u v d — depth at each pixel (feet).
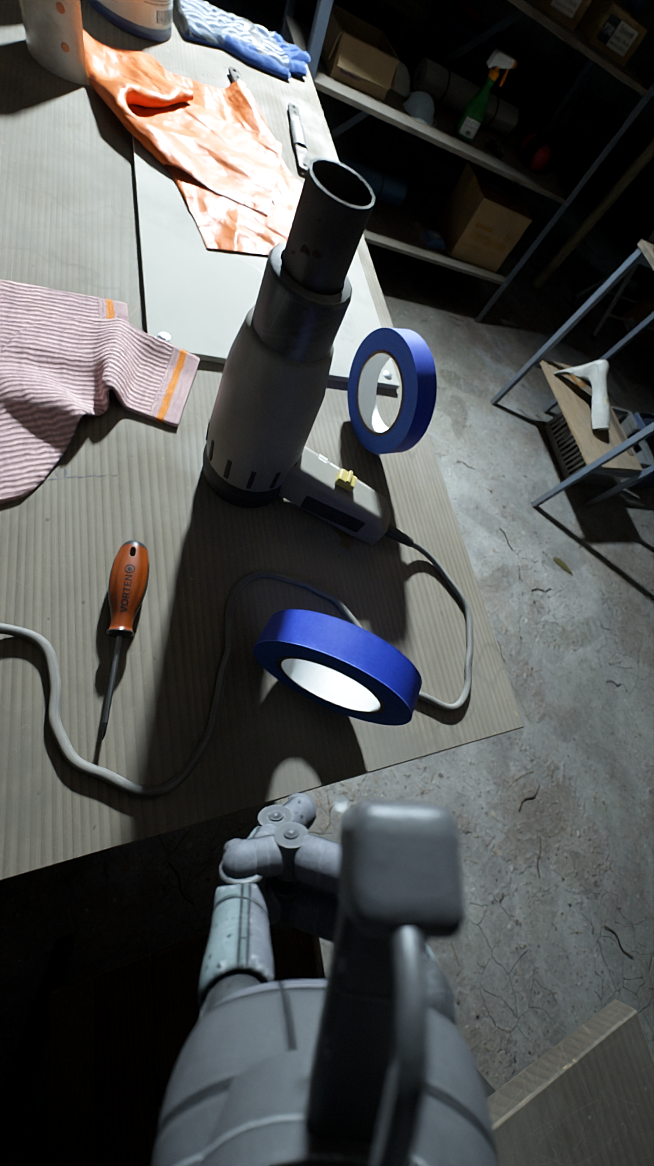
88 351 1.277
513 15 4.872
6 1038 2.379
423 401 1.308
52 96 1.688
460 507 5.437
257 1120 0.198
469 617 1.460
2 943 2.509
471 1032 3.253
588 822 4.369
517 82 11.533
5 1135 1.431
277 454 1.083
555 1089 0.971
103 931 2.692
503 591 5.161
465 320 7.253
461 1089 0.230
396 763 1.188
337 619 0.862
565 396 5.685
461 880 0.165
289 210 1.949
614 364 8.877
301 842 0.399
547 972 3.640
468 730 1.314
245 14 8.518
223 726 1.055
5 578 0.998
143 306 1.461
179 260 1.572
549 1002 3.554
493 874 3.785
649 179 14.634
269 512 1.340
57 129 1.629
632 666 5.532
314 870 0.382
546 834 4.134
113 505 1.160
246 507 1.302
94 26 1.978
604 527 6.488
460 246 6.253
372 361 1.464
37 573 1.027
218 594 1.177
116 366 1.238
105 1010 2.016
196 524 1.231
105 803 0.910
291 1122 0.193
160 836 2.985
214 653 1.113
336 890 0.377
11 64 1.668
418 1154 0.192
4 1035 2.380
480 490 5.714
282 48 2.542
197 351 1.440
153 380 1.344
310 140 2.346
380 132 8.833
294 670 1.075
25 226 1.400
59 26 1.629
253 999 0.261
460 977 3.369
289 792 1.055
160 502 1.215
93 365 1.263
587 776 4.586
